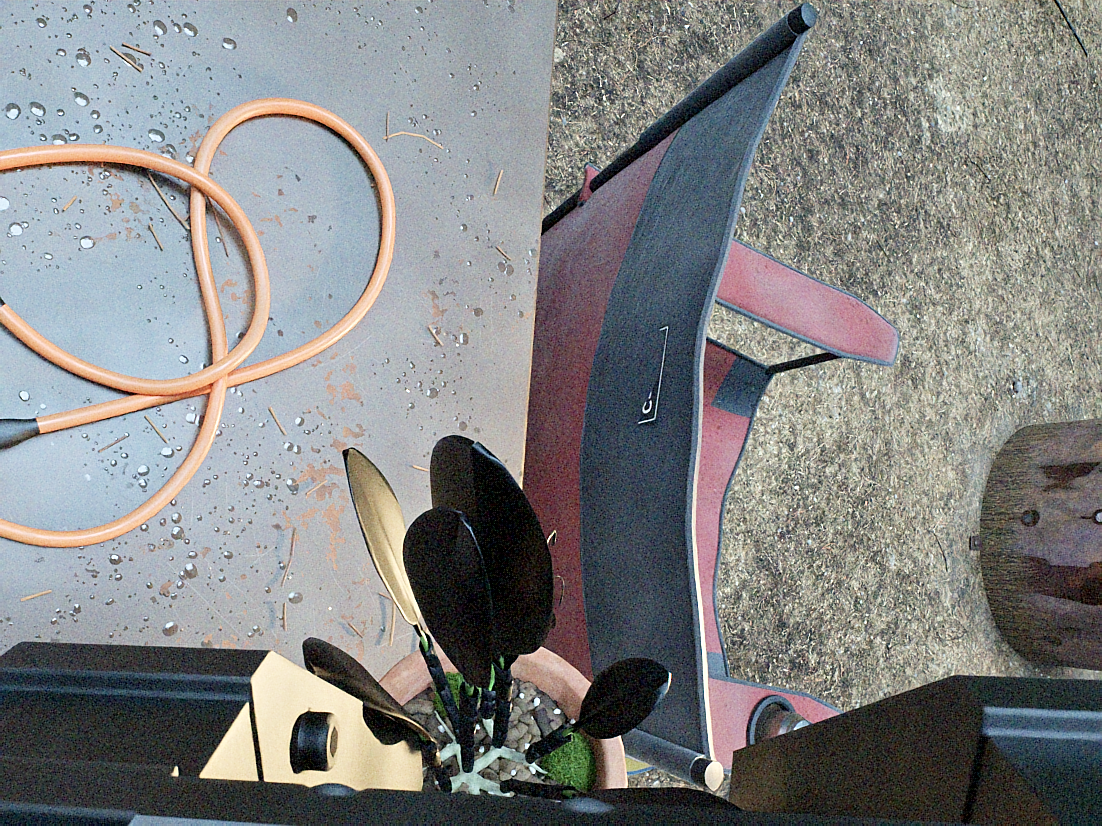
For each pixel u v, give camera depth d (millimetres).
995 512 2522
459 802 52
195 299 375
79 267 351
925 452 2412
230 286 383
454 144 448
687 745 630
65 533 340
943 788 68
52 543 337
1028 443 2573
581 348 787
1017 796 58
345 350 412
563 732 200
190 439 372
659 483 665
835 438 2198
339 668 119
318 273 406
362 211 419
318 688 90
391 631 421
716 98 773
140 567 360
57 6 349
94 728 68
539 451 812
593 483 732
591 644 739
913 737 73
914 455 2383
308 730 84
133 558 358
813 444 2152
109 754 64
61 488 345
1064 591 2372
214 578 376
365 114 421
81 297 351
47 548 341
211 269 374
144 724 68
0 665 74
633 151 880
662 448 670
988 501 2549
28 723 69
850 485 2227
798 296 1180
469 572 121
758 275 1143
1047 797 55
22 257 340
